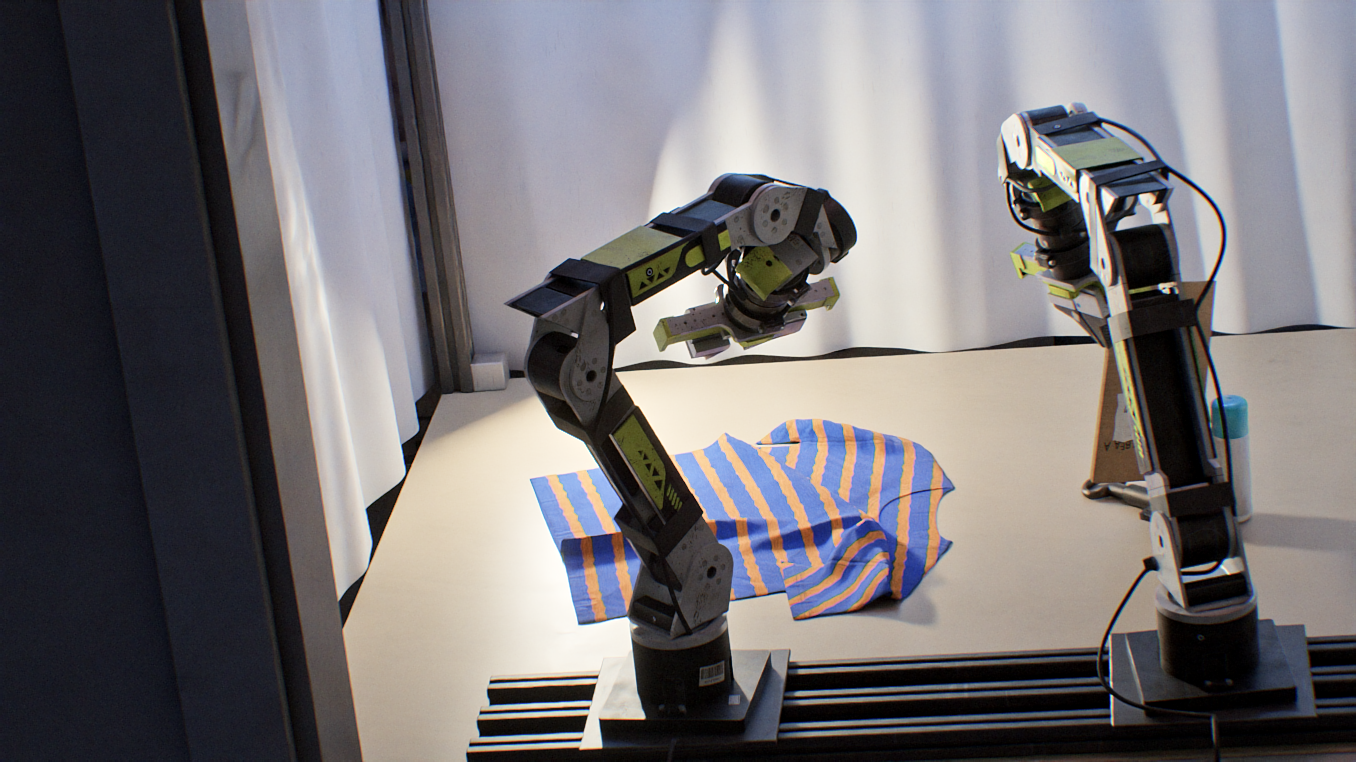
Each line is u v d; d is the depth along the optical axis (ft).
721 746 10.577
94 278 6.194
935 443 12.793
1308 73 13.059
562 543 12.191
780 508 12.375
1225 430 10.472
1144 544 11.814
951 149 13.324
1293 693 10.416
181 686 6.440
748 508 12.418
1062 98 13.235
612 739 10.668
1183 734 10.469
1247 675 10.506
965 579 11.712
